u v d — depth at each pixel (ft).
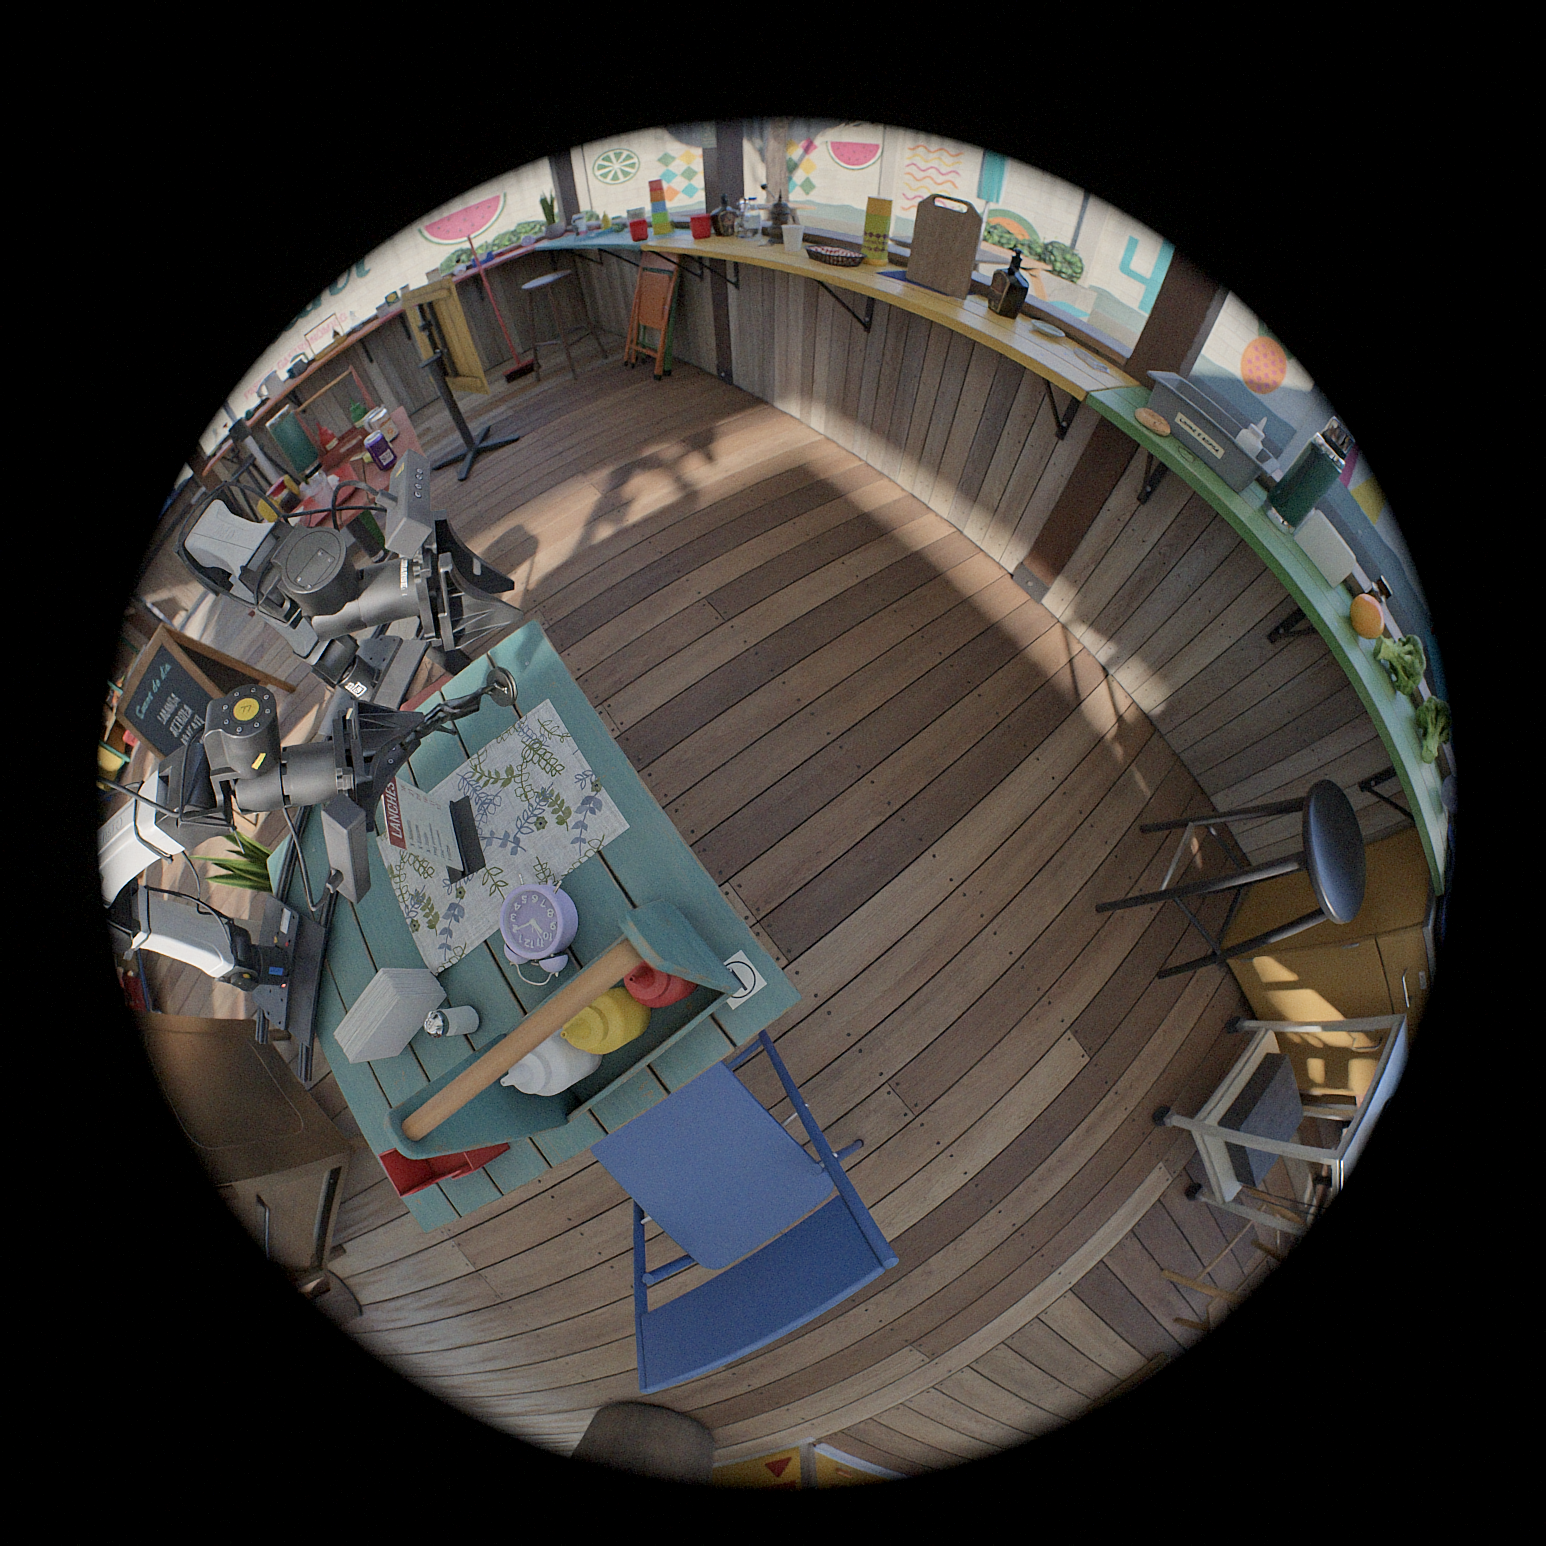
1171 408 1.963
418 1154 0.747
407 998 1.462
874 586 5.345
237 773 0.766
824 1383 2.667
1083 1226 3.185
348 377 5.443
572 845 1.936
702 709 4.836
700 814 4.509
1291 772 3.289
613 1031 1.353
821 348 4.981
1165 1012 3.864
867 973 4.082
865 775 4.685
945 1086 3.760
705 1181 2.263
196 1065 1.812
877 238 2.728
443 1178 1.345
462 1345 2.504
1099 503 3.722
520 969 1.779
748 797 4.560
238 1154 1.555
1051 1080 3.730
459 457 6.438
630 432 6.478
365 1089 1.558
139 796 0.484
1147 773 4.669
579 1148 1.562
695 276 5.180
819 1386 2.651
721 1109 2.404
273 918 1.698
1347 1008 2.201
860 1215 1.556
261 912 4.057
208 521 0.679
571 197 4.644
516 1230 3.212
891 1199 3.433
